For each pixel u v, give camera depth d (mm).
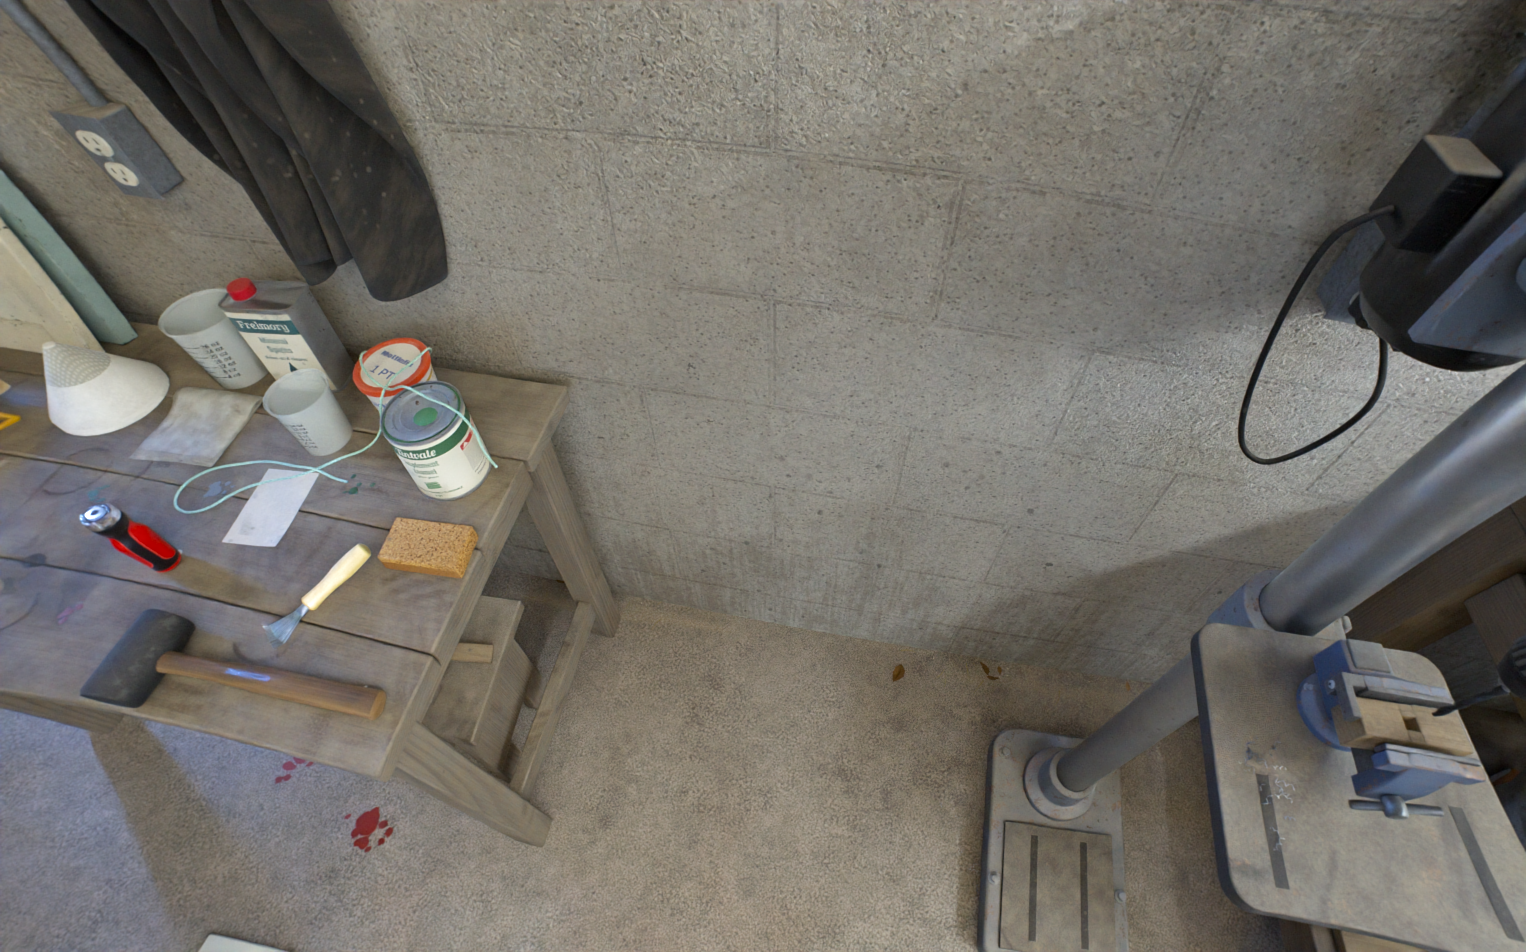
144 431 978
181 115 742
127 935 1200
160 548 813
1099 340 849
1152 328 818
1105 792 1371
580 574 1366
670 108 712
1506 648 856
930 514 1198
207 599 817
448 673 1136
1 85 830
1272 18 543
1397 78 559
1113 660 1514
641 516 1376
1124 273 768
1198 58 579
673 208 812
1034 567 1272
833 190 758
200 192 905
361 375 952
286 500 911
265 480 930
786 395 1032
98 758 1379
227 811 1325
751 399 1051
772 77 671
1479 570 885
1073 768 1232
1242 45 563
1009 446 1031
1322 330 769
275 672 735
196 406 996
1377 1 521
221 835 1299
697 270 879
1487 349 517
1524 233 445
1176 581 1230
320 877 1263
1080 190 702
